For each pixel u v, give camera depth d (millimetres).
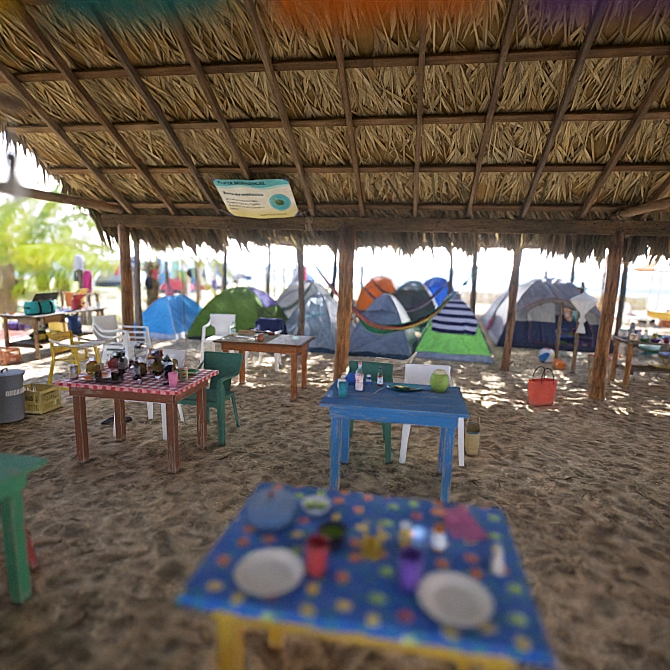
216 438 4510
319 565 1455
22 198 1142
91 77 4740
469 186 5798
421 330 12024
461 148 5231
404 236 6745
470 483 3721
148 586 2451
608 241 6250
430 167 5440
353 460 4091
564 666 2024
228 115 5095
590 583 2571
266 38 4213
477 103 4622
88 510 3166
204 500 3336
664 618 2325
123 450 4171
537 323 10265
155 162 5969
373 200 6250
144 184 6495
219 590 1404
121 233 6953
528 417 5438
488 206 6000
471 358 8543
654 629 2249
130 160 5764
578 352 9872
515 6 3546
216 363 4818
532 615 1339
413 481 3729
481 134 4946
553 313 10290
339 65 4188
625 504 3460
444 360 8611
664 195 5304
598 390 6120
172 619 2228
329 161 5599
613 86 4250
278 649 2059
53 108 5281
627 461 4246
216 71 4507
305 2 514
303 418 5166
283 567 1514
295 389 5826
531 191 5496
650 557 2820
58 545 2770
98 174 6153
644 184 5400
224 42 4293
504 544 1681
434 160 5418
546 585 2541
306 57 4310
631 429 5111
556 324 12076
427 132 5006
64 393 5850
